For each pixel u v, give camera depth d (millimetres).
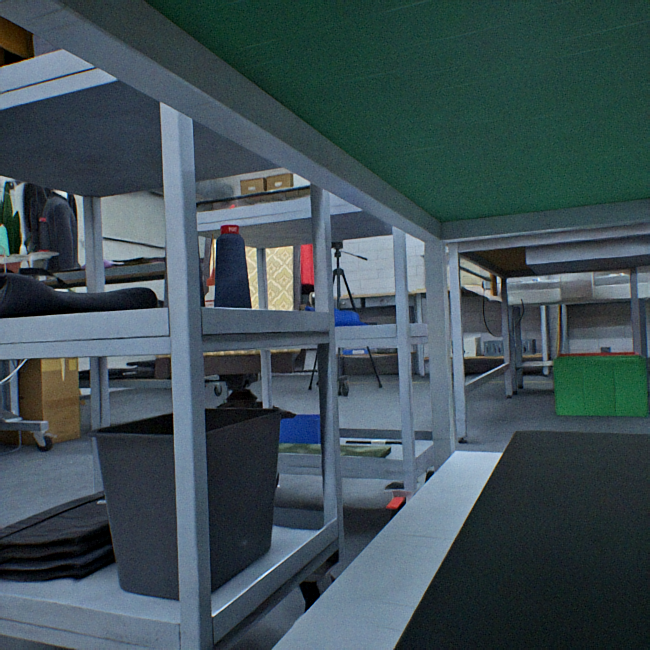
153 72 418
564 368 3274
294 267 2769
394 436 1802
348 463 1437
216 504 771
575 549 254
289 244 1898
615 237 2362
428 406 3867
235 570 821
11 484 2201
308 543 866
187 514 629
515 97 595
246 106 517
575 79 559
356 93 566
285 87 546
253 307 2741
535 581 224
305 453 1582
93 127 803
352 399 4449
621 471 383
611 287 4042
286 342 832
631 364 3146
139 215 6534
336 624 552
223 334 690
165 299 836
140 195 6572
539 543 262
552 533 274
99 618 677
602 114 657
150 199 6718
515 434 524
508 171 877
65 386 3129
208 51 466
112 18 369
